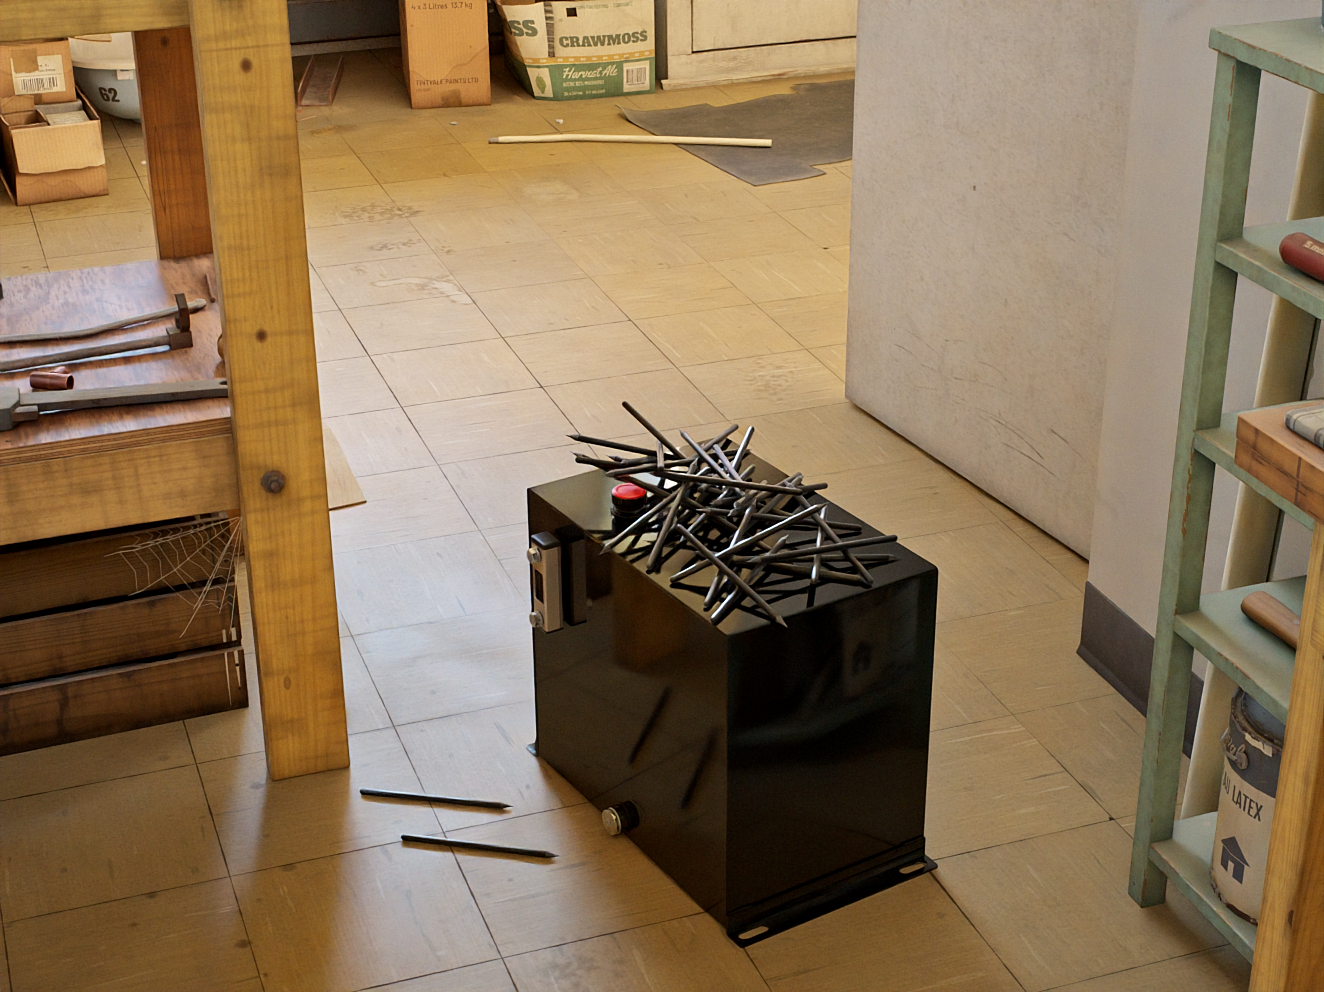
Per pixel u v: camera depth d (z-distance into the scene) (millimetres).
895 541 2151
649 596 2095
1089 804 2331
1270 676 1911
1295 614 1966
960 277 2968
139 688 2458
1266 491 1841
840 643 2064
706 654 2025
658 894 2189
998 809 2323
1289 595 2047
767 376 3432
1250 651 1951
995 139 2825
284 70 2058
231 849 2265
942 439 3096
